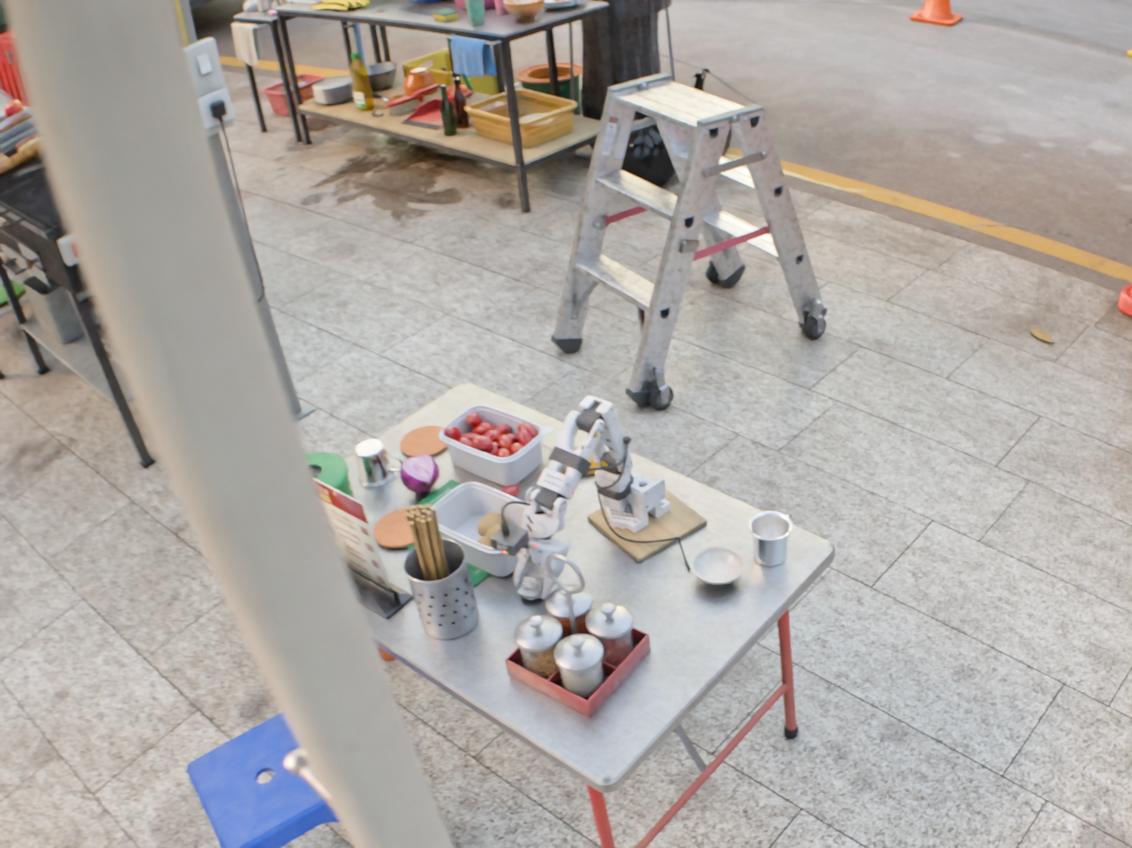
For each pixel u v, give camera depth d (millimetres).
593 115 4022
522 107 3982
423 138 3923
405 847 392
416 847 397
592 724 1451
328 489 1495
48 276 2409
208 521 263
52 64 167
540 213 3796
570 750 1421
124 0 165
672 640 1556
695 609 1599
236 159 4500
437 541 1476
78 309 2366
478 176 4093
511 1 3380
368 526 1493
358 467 1819
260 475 258
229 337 231
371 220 3841
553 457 1540
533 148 3750
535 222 3740
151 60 179
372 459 1794
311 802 1630
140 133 186
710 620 1583
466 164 4198
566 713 1465
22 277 3307
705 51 5281
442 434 1818
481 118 3891
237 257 228
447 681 1511
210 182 209
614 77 3842
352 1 3732
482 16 3366
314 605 296
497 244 3622
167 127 190
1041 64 5194
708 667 1518
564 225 3711
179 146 195
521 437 1800
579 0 3448
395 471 1847
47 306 2797
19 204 2309
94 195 191
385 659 2239
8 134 2773
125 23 168
